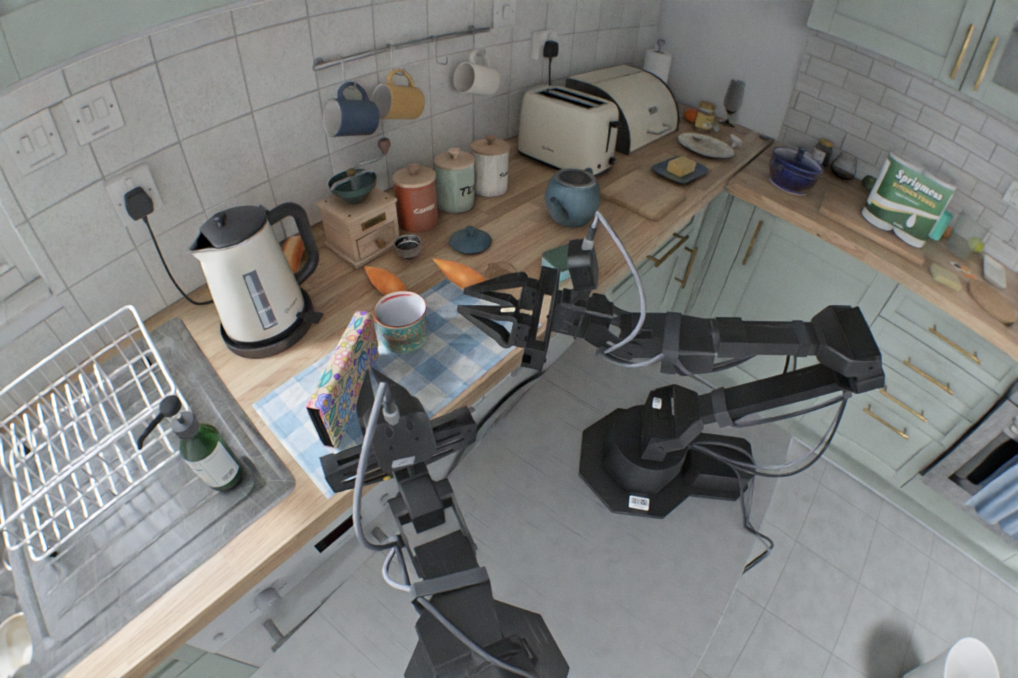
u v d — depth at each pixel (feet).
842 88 4.411
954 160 3.872
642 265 4.019
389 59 3.083
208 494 1.918
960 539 4.418
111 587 1.538
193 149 2.370
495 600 1.998
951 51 2.748
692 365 1.746
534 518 2.319
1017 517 3.258
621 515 2.340
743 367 5.600
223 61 2.210
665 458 2.275
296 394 2.329
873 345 1.564
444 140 3.977
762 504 2.377
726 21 4.903
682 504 2.384
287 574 2.062
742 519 2.266
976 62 2.629
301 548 2.051
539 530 2.275
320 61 2.653
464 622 1.044
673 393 2.263
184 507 1.857
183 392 2.303
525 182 3.953
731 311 5.278
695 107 5.915
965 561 4.359
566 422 2.731
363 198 2.887
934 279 3.451
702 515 2.339
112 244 2.236
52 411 1.986
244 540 1.780
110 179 2.028
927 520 4.719
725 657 3.931
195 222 2.630
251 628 2.053
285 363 2.471
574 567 2.146
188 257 2.708
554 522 2.307
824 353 1.641
